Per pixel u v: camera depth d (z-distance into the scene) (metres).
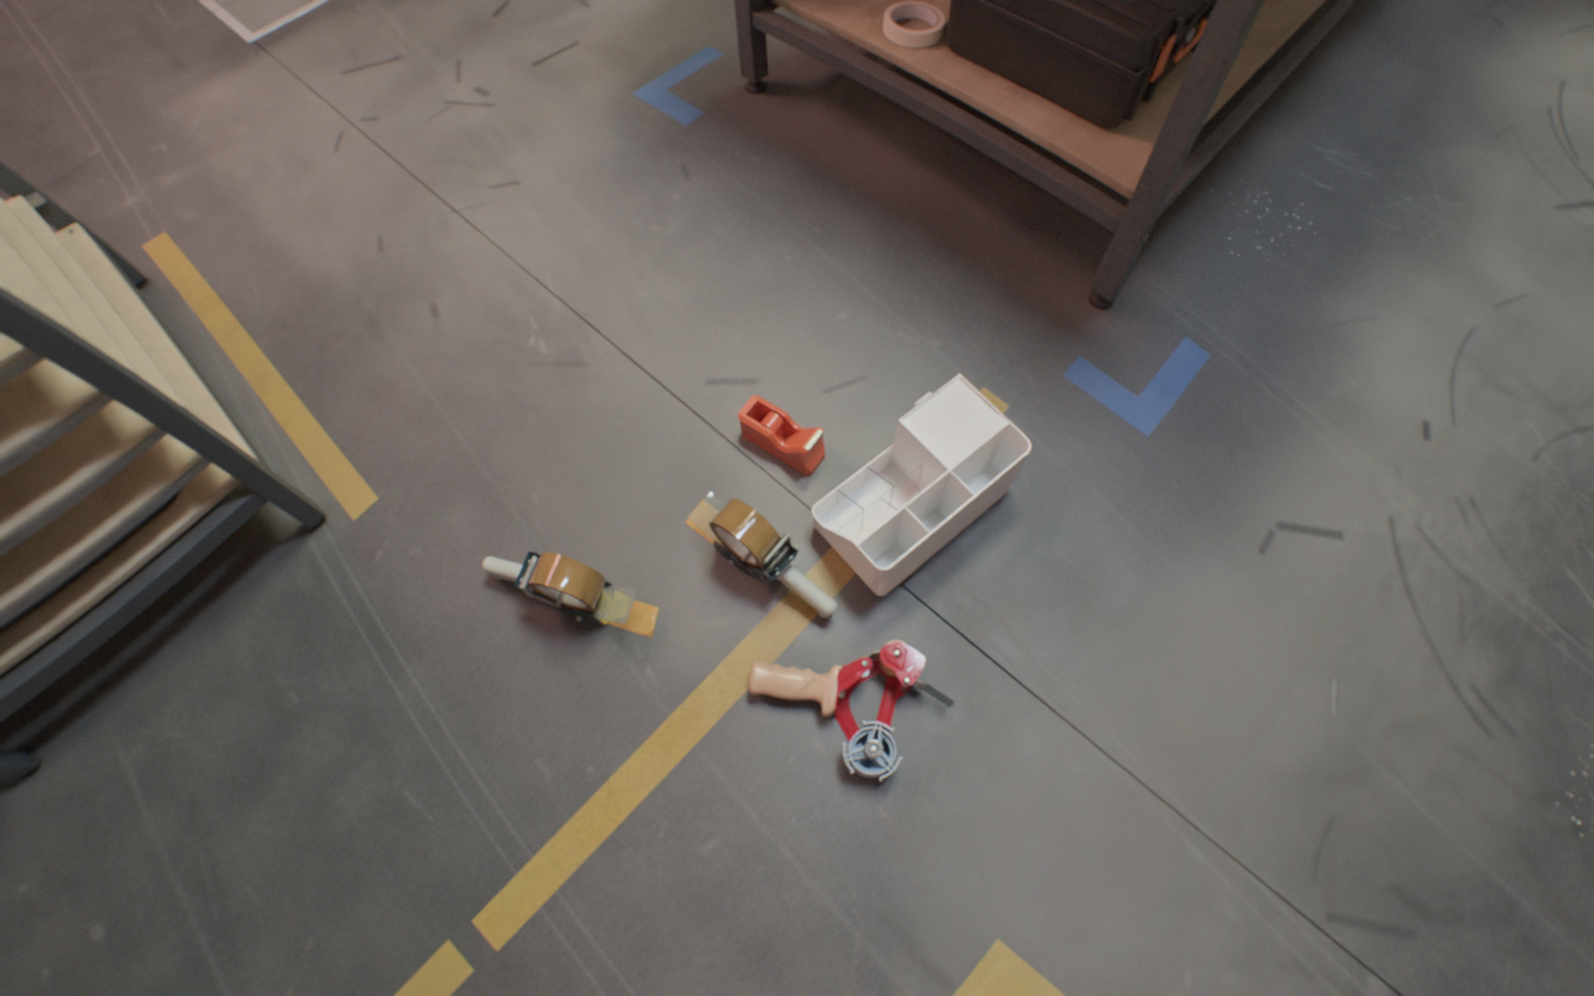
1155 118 1.118
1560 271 1.283
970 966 0.815
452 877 0.840
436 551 1.013
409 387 1.123
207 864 0.832
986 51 1.120
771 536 0.923
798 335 1.168
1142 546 1.034
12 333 0.589
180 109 1.414
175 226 1.273
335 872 0.835
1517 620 0.992
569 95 1.411
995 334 1.176
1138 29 0.955
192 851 0.837
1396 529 1.050
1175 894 0.847
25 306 0.591
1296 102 1.460
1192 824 0.893
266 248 1.248
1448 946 0.816
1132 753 0.918
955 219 1.276
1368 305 1.229
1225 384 1.149
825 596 0.952
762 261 1.229
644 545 1.023
